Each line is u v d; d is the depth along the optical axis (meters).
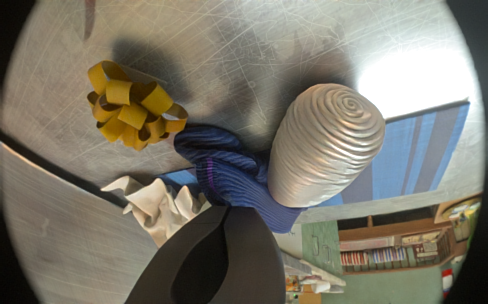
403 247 2.446
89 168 0.232
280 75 0.114
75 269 0.222
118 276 0.264
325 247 1.607
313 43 0.098
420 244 2.221
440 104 0.115
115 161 0.211
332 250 1.815
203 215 0.133
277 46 0.101
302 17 0.089
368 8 0.082
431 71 0.100
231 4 0.088
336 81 0.113
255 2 0.086
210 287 0.121
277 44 0.101
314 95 0.100
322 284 1.518
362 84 0.113
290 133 0.104
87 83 0.130
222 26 0.096
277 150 0.120
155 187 0.226
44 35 0.101
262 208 0.207
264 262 0.091
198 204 0.237
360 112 0.094
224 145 0.160
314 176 0.109
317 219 0.292
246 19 0.092
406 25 0.084
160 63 0.115
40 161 0.234
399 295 2.277
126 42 0.105
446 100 0.112
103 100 0.112
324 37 0.095
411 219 2.593
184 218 0.259
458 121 0.120
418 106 0.119
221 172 0.169
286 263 0.684
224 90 0.126
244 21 0.093
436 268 2.167
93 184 0.271
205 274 0.115
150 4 0.089
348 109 0.094
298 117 0.100
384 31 0.089
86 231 0.244
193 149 0.153
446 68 0.096
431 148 0.145
